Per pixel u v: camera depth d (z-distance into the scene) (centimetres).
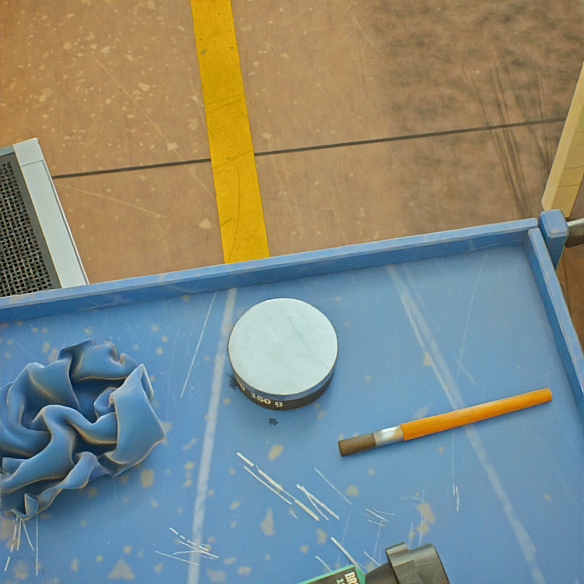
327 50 234.7
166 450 100.7
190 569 95.3
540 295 108.5
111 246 210.9
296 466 99.9
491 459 100.1
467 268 110.0
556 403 102.8
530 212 214.0
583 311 203.2
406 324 107.0
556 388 103.5
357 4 241.1
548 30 237.0
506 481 99.1
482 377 104.1
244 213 214.3
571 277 206.7
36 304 105.6
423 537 96.6
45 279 152.0
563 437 101.1
